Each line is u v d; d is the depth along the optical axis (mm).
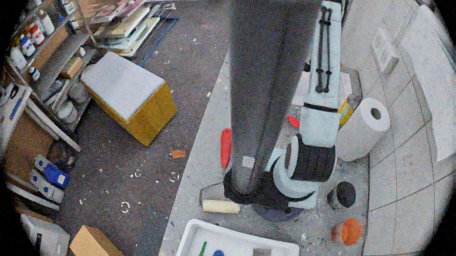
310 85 314
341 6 288
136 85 1422
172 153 1625
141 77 1462
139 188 1467
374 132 461
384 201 460
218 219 552
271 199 398
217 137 689
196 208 569
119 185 1472
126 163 1573
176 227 537
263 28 94
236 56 122
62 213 1283
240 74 131
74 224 1249
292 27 91
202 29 2469
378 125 461
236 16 99
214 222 548
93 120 1796
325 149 305
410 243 273
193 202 579
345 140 576
